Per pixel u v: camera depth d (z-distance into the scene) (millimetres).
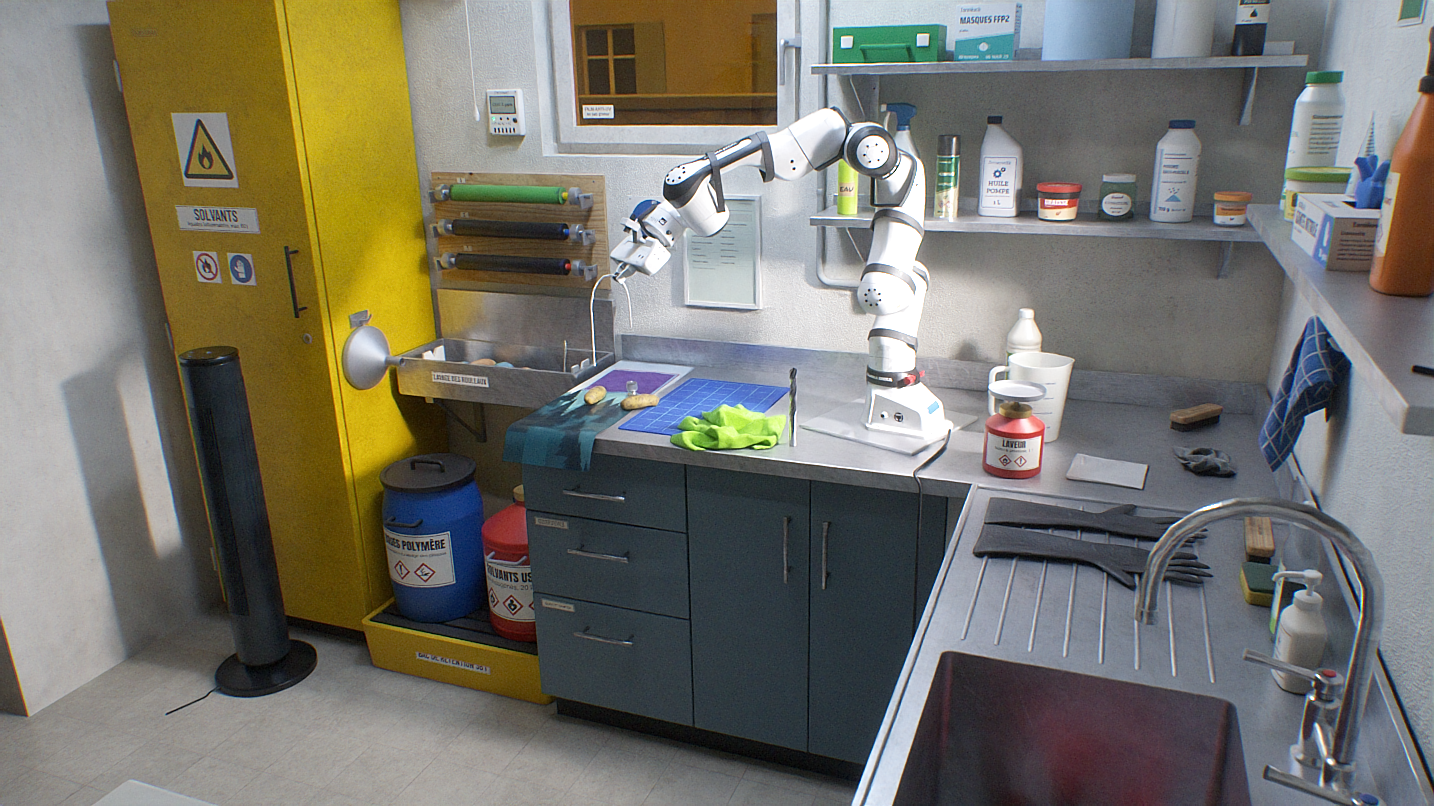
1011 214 2467
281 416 3027
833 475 2250
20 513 2852
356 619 3179
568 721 2864
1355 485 1579
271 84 2671
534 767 2678
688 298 2976
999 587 1712
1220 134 2374
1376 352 860
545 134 3027
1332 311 1003
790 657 2482
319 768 2691
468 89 3046
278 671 3071
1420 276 1043
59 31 2822
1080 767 1512
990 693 1528
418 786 2615
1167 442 2341
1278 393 1774
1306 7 2240
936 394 2714
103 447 3072
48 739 2832
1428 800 1061
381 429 3133
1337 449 1719
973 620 1612
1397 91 1574
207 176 2845
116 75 2839
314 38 2721
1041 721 1512
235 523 2902
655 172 2912
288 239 2811
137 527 3209
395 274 3123
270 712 2932
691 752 2723
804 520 2351
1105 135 2463
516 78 2978
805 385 2813
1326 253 1198
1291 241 1381
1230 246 2259
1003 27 2318
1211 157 2396
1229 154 2380
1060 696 1489
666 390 2795
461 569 3052
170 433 3290
